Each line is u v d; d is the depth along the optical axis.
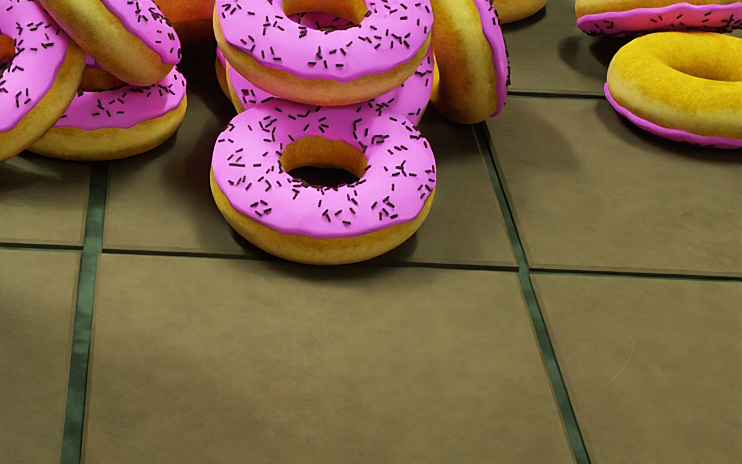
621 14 0.989
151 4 0.910
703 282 0.817
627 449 0.703
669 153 0.932
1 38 0.906
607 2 0.994
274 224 0.807
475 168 0.913
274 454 0.698
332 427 0.714
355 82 0.830
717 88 0.915
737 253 0.841
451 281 0.814
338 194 0.809
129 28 0.847
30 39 0.873
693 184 0.902
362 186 0.812
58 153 0.902
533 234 0.855
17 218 0.861
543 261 0.832
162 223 0.858
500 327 0.780
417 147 0.831
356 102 0.843
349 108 0.852
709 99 0.913
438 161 0.919
